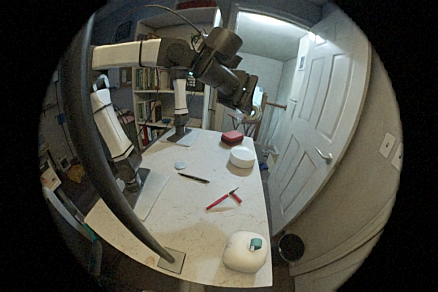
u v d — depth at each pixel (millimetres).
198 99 1231
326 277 293
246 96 284
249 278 189
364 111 379
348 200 431
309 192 678
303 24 653
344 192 484
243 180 508
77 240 160
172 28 858
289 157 1135
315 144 727
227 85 254
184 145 676
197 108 1281
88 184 1024
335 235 420
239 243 208
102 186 53
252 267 169
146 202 333
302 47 1440
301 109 1008
